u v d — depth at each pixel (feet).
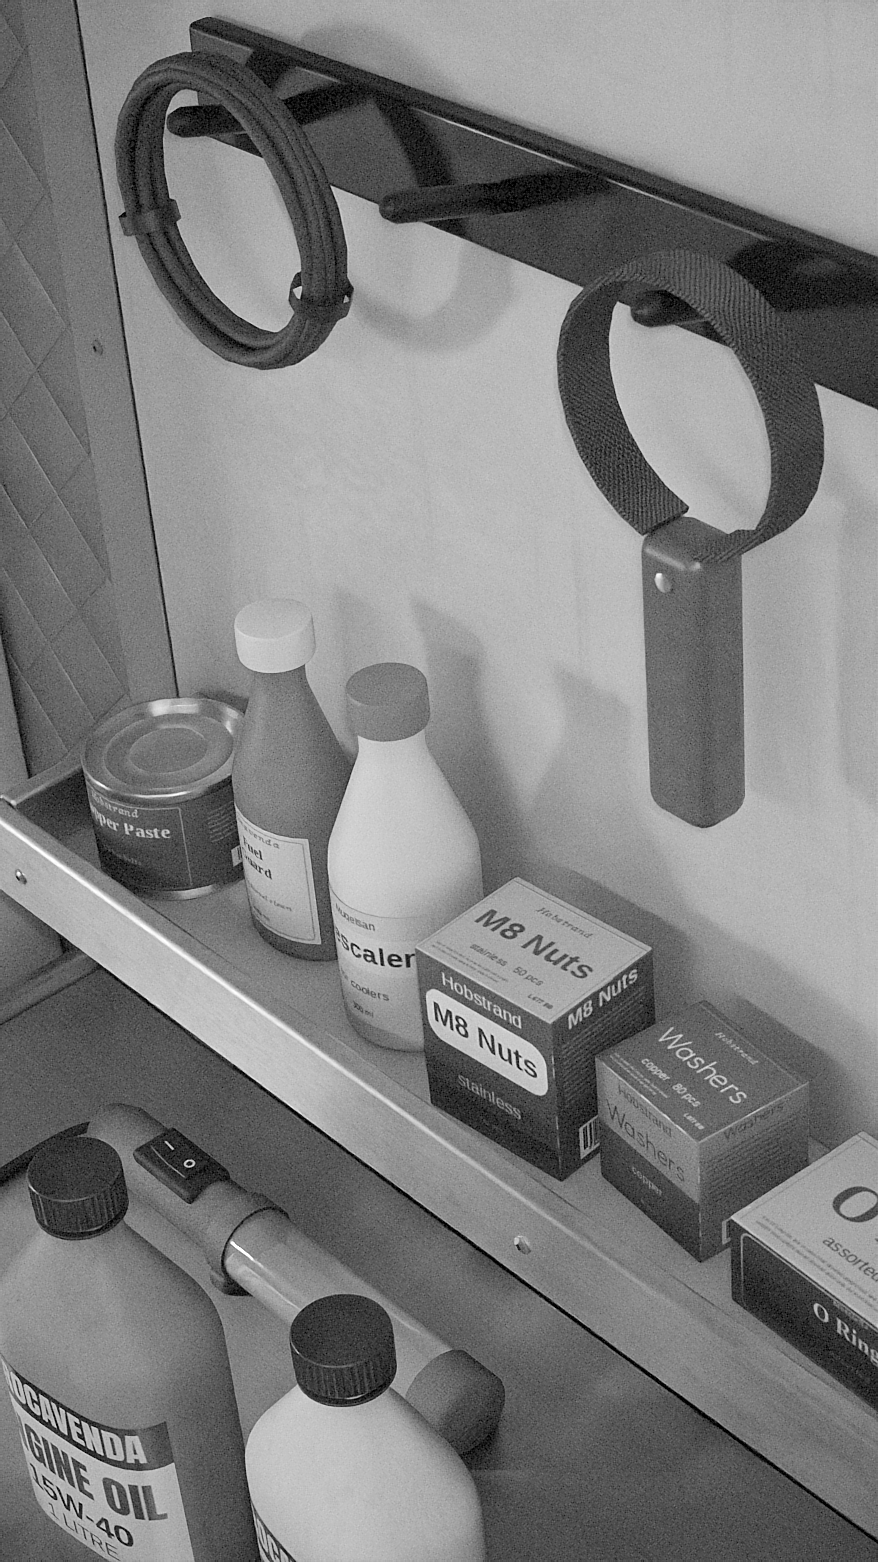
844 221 3.004
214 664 4.517
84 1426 3.991
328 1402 3.593
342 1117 3.882
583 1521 4.314
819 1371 3.463
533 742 3.913
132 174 3.743
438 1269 4.779
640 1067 3.625
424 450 3.802
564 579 3.688
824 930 3.590
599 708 3.756
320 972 4.168
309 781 4.007
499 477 3.698
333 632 4.192
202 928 4.274
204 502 4.315
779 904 3.640
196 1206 4.765
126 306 4.236
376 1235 4.856
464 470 3.752
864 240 2.994
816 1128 3.797
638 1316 3.495
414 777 3.796
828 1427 3.267
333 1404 3.590
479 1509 3.708
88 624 4.918
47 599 4.998
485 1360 4.602
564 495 3.607
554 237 3.328
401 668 3.787
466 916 3.798
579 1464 4.407
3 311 4.655
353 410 3.891
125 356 4.403
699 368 3.295
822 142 2.976
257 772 4.033
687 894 3.789
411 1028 3.967
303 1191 4.958
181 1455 4.015
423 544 3.905
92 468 4.656
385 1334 3.587
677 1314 3.420
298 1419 3.686
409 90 3.453
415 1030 3.969
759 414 3.250
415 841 3.815
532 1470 4.405
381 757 3.777
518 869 4.088
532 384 3.555
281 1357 4.641
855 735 3.373
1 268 4.596
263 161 3.790
